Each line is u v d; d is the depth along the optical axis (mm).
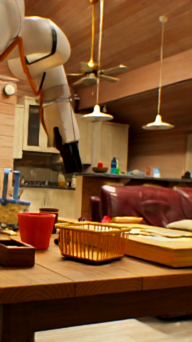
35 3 6358
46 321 735
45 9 6359
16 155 7255
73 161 891
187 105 6618
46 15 6481
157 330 2400
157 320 2586
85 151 7934
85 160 7932
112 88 7045
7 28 528
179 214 3301
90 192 4901
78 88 8017
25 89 7690
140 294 834
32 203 7153
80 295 695
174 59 5730
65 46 774
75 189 4955
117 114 8114
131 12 5441
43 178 7912
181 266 854
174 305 879
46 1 6174
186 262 860
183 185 5583
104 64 6830
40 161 7787
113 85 7022
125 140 8022
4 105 4054
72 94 8169
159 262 878
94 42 6443
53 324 741
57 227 904
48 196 7287
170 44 5587
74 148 929
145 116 7615
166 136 7597
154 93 6808
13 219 1361
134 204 3103
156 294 854
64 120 866
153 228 1263
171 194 3356
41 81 856
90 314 778
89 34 6331
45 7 6315
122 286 736
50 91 869
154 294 852
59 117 860
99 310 788
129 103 7507
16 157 7256
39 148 7428
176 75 5683
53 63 795
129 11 5445
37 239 998
